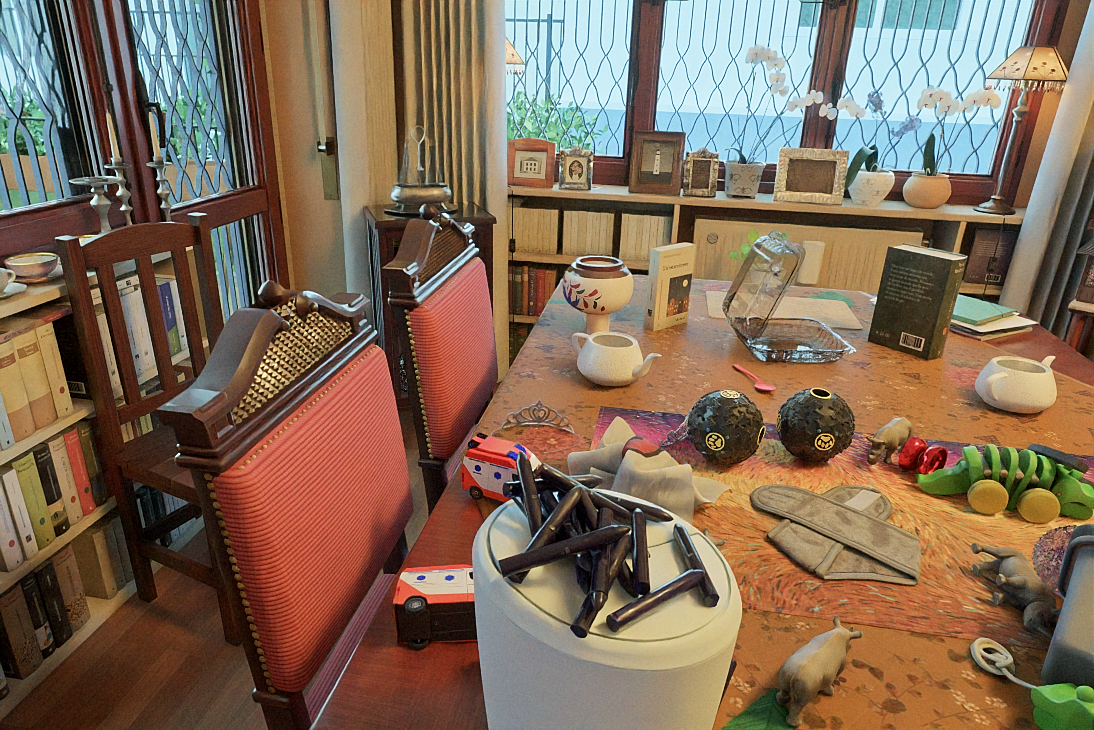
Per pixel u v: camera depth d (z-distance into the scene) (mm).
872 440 1121
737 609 501
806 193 2881
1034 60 2564
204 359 1934
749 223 2995
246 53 2525
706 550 552
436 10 2749
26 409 1574
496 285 3101
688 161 2933
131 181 2021
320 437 962
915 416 1311
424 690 707
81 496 1755
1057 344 1701
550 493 541
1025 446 1216
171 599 1934
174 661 1737
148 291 1754
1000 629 806
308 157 2752
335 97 2618
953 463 1153
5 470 1548
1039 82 2782
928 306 1549
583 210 3115
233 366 859
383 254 2551
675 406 1321
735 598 506
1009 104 2835
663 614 474
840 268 3002
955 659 764
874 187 2829
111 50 1926
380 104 2802
